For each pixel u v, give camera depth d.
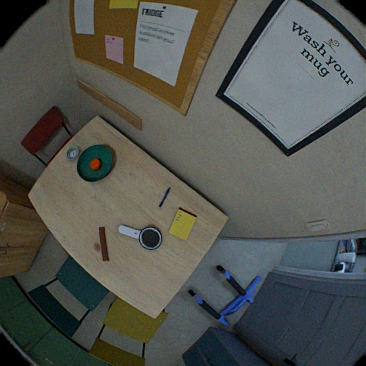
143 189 0.804
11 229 0.508
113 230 0.709
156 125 0.656
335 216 0.386
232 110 0.379
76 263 0.806
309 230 0.553
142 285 0.671
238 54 0.224
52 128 0.775
